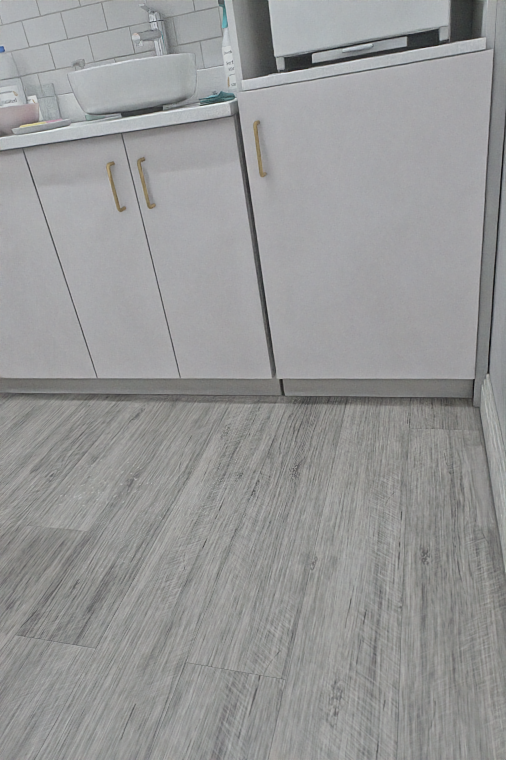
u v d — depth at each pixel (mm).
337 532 1240
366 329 1538
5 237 1706
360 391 1721
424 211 1343
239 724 903
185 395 1908
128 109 1451
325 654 987
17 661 1071
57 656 1067
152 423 1776
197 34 1686
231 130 1369
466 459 1392
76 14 1750
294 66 1444
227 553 1234
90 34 1769
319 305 1540
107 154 1485
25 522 1436
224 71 1712
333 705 907
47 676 1033
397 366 1570
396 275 1440
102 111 1464
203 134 1392
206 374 1763
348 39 1265
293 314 1575
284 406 1746
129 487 1499
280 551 1215
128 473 1556
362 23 1243
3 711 986
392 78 1223
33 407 2001
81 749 907
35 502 1504
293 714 904
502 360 1257
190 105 1616
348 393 1737
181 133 1405
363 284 1476
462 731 844
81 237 1634
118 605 1153
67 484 1554
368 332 1541
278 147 1359
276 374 1773
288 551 1212
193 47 1707
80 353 1859
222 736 890
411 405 1643
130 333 1762
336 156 1334
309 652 995
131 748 896
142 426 1769
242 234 1496
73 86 1469
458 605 1033
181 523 1342
